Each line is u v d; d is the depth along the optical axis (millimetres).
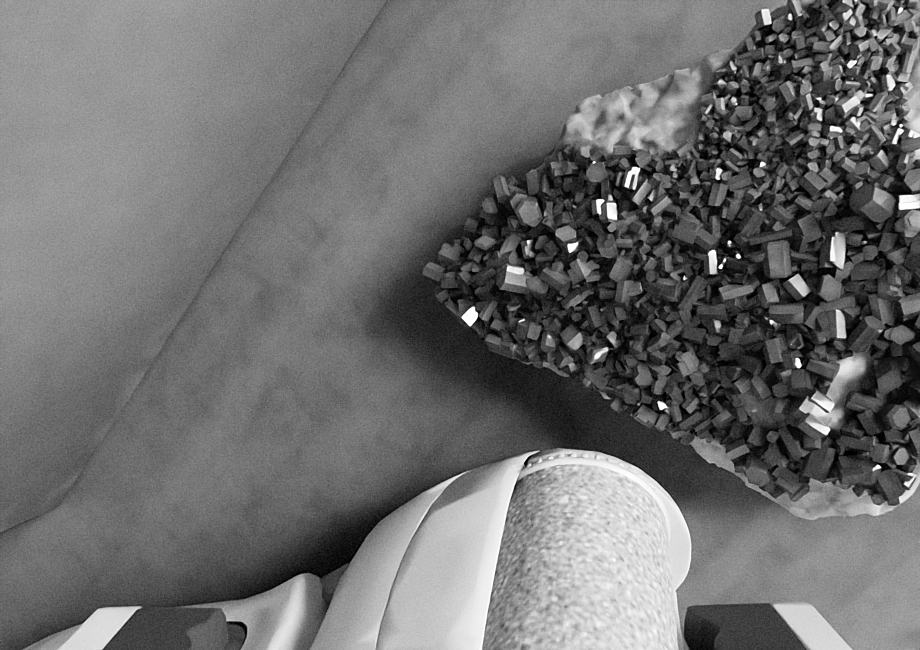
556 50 111
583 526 85
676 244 94
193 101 93
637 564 83
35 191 81
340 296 126
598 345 101
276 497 134
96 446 139
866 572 111
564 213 100
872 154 86
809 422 90
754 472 97
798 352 91
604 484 92
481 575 82
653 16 107
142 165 93
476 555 85
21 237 84
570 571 79
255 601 110
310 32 103
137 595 145
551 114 113
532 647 72
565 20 110
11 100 70
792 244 91
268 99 106
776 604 88
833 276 88
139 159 92
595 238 99
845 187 88
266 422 133
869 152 85
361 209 122
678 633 100
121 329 117
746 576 115
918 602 110
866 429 90
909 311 87
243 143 109
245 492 136
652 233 95
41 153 78
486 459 123
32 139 76
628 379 103
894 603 111
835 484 95
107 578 146
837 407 93
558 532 85
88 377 119
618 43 109
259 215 127
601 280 98
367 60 119
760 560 115
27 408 110
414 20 116
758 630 83
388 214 121
